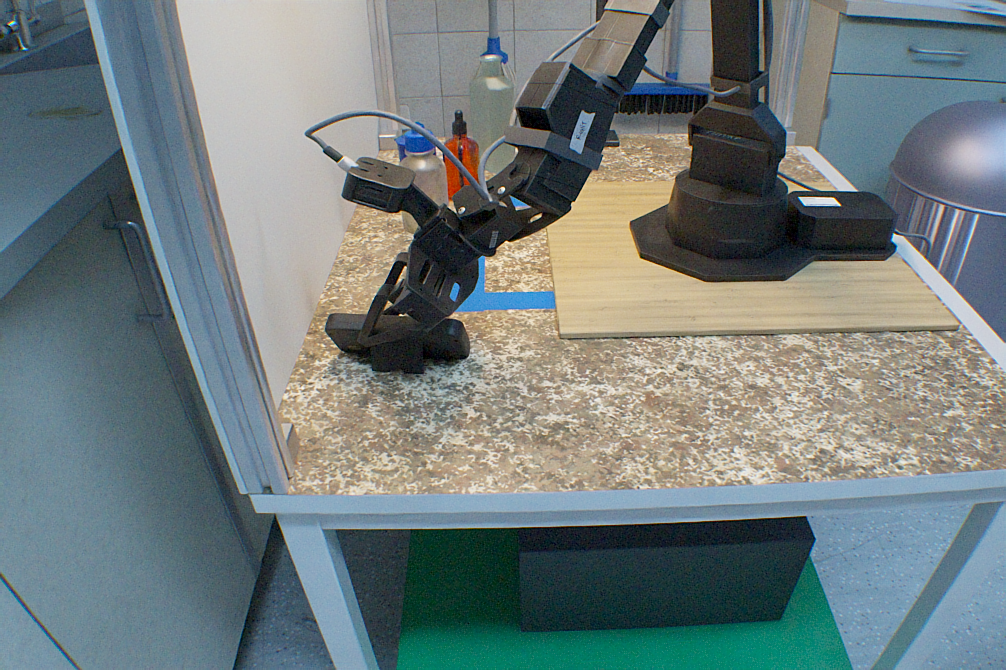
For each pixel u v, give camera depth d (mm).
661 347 728
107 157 708
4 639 537
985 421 621
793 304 776
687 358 712
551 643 962
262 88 621
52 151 737
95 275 732
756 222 815
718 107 785
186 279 449
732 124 787
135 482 798
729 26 710
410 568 1073
